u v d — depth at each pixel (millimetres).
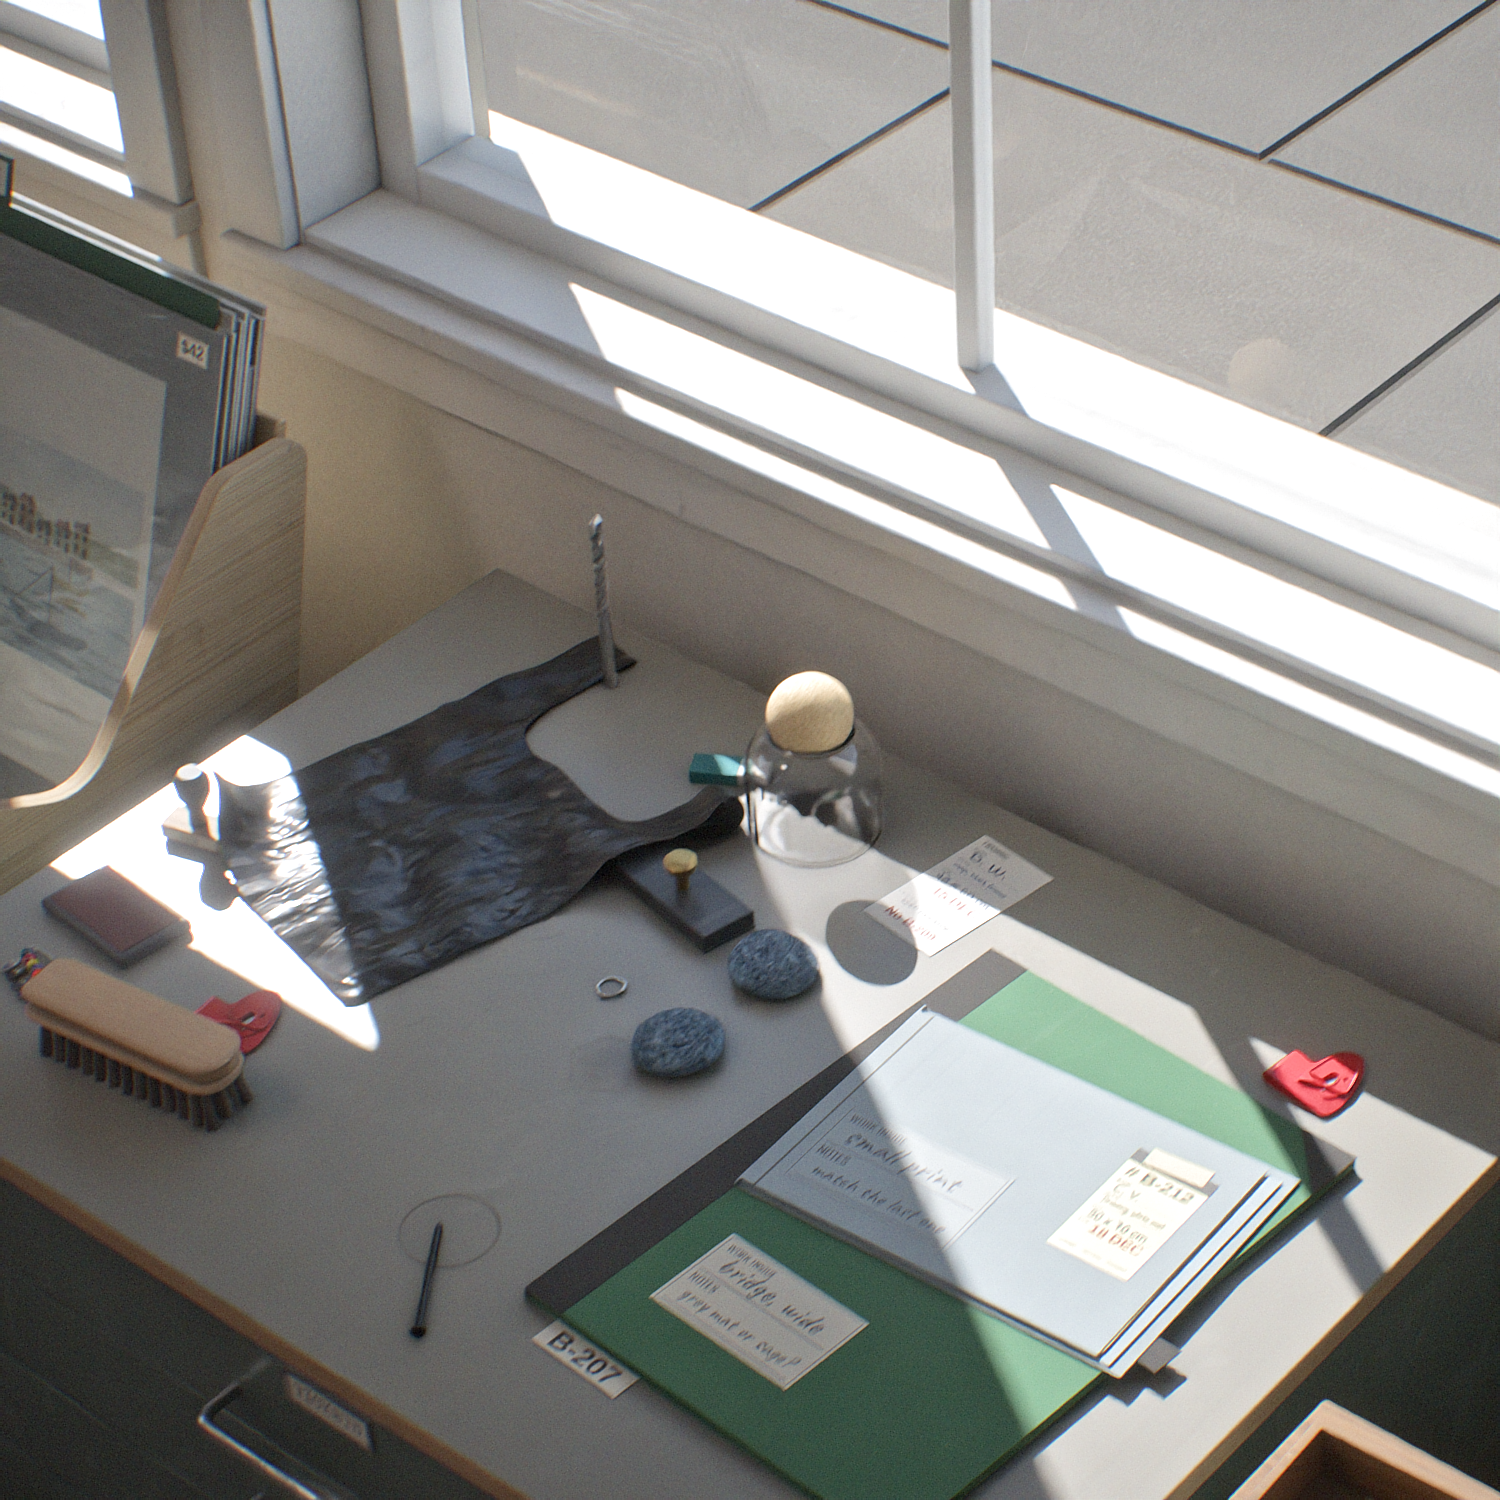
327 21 3017
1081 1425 2321
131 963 2671
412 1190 2492
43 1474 2809
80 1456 2744
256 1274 2433
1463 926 2634
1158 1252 2414
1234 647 2637
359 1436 2421
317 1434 2462
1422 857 2625
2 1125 2546
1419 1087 2554
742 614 2975
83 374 3021
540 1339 2383
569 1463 2303
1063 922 2694
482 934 2684
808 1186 2468
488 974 2660
